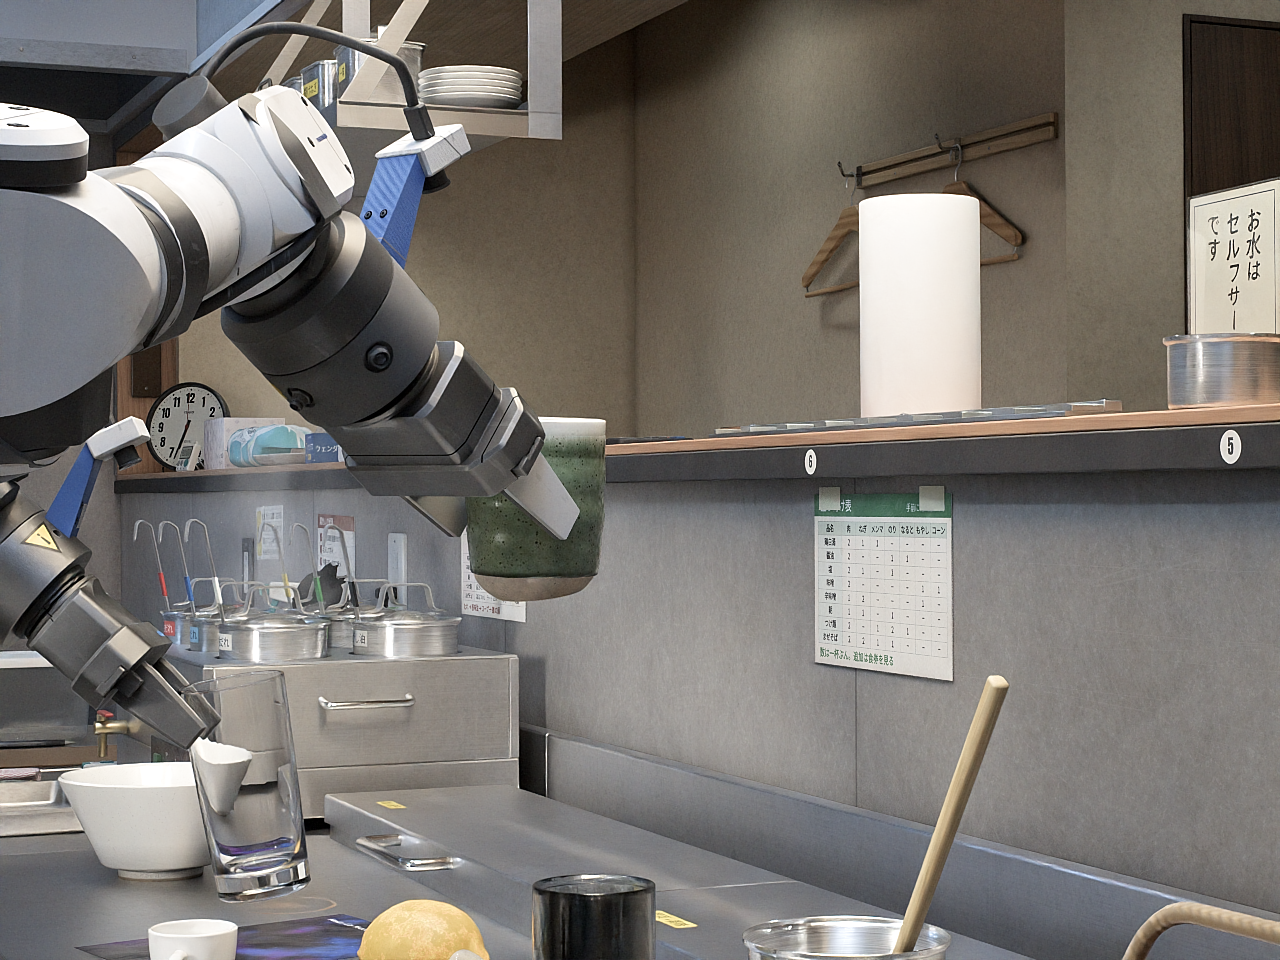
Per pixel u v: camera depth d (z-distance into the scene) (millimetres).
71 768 3218
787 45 4904
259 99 1055
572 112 5616
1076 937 1662
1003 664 1797
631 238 5673
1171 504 1597
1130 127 3986
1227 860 1540
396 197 1199
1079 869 1669
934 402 2199
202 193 990
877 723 1984
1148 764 1622
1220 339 1557
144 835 2213
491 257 5533
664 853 2097
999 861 1758
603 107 5647
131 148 5181
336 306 1125
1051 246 3975
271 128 1042
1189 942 1539
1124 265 3978
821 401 4764
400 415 1179
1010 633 1788
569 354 5608
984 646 1823
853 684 2024
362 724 2608
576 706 2636
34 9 4381
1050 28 3976
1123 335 3976
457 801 2465
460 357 1188
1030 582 1762
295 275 1121
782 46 4926
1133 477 1638
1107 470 1642
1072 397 3936
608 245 5649
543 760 2666
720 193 5216
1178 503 1589
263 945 1921
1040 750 1749
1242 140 4071
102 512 5233
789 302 4898
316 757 2588
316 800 2587
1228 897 1539
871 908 1811
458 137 1224
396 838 2266
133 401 5237
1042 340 4001
